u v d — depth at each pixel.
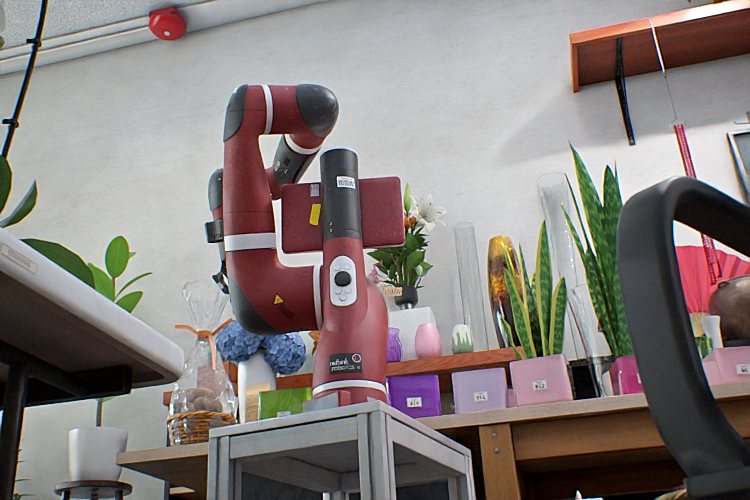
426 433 1.380
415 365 2.534
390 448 1.218
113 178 3.530
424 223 2.772
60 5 3.591
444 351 2.833
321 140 1.788
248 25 3.694
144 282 3.269
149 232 3.363
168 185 3.438
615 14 3.217
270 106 1.645
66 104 3.783
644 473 2.167
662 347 0.520
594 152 2.996
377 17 3.520
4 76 3.967
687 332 0.517
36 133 3.757
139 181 3.486
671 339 0.517
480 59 3.294
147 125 3.604
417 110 3.271
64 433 3.082
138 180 3.490
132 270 3.307
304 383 2.603
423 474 1.576
